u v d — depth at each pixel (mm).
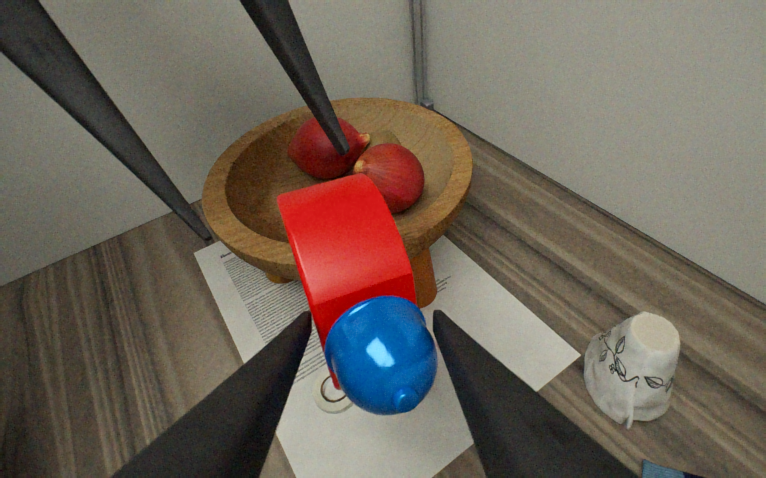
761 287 451
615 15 447
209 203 438
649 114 466
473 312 483
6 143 498
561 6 494
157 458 80
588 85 512
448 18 662
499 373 118
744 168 412
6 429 436
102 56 504
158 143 595
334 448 393
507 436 89
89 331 515
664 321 359
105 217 611
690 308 461
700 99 416
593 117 526
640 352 348
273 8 210
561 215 580
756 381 401
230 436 88
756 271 448
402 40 729
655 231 528
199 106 599
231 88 610
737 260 459
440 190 433
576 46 501
